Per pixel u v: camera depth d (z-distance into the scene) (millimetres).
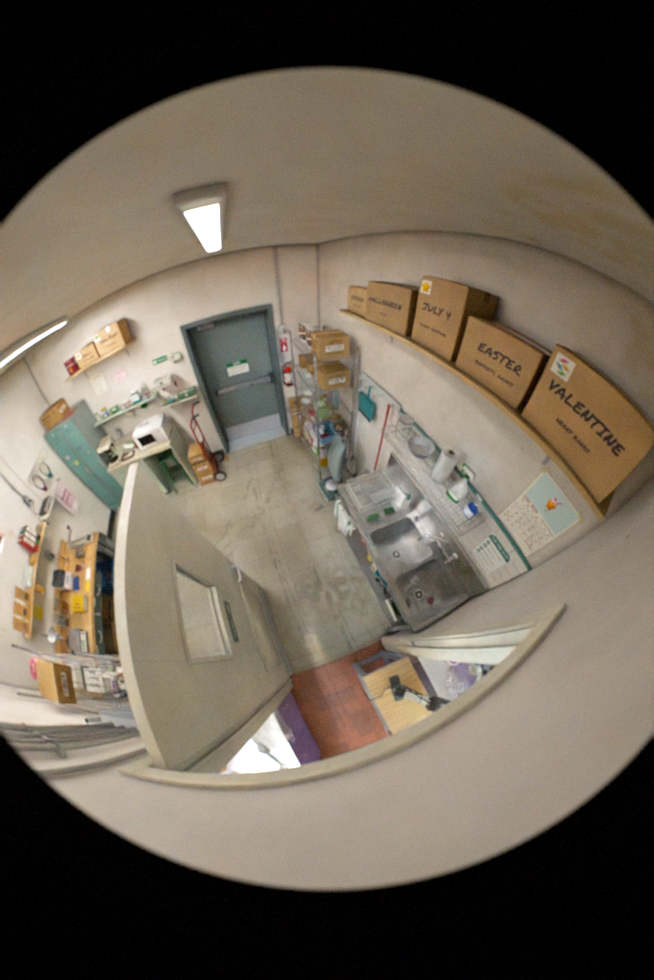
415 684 1099
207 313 2004
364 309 1292
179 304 1769
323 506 3026
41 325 535
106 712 303
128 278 988
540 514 839
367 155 139
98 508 2462
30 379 1089
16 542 805
